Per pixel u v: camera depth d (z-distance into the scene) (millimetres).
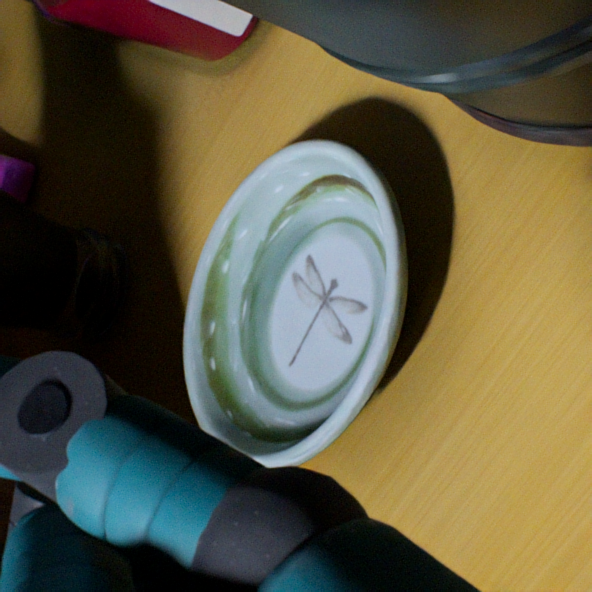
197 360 425
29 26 625
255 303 427
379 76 336
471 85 319
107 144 545
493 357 358
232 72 485
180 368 470
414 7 282
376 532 157
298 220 419
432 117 397
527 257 356
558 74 303
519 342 352
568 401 335
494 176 372
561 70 301
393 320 357
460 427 362
